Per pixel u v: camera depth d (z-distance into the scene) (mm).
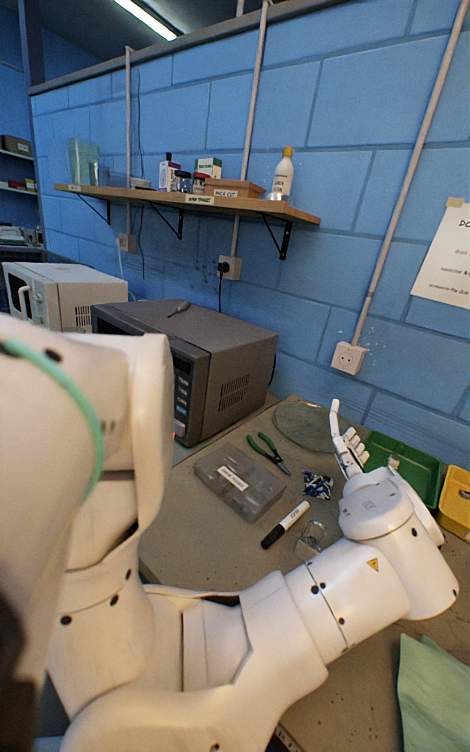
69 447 102
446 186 664
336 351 864
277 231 938
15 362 100
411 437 832
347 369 856
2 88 2816
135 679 228
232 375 770
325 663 264
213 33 904
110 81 1248
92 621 217
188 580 435
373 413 883
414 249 727
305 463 711
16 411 88
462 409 741
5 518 72
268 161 904
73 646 212
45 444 92
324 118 782
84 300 1199
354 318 853
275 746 400
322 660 261
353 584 278
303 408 955
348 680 360
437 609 271
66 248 1831
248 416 935
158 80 1091
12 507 74
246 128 923
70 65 3136
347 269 834
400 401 828
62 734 775
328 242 849
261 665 248
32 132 1773
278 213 721
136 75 1151
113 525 216
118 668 223
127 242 1362
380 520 289
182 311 955
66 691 216
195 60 977
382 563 285
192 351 659
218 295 1152
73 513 105
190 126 1050
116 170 1358
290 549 504
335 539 535
